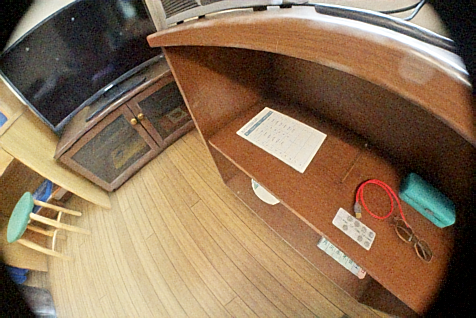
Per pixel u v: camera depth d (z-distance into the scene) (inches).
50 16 8.83
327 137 13.90
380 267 6.41
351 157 12.02
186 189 29.75
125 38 19.55
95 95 21.31
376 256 6.95
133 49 21.74
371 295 10.15
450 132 5.19
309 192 11.06
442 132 5.83
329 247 15.92
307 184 11.49
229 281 18.74
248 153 14.45
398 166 10.20
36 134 16.46
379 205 8.92
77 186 22.35
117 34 18.18
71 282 18.69
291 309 14.76
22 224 11.97
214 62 11.54
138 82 23.84
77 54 15.37
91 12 13.02
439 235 5.50
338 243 8.33
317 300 14.66
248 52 13.21
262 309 15.53
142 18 19.21
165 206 28.14
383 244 7.22
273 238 21.61
